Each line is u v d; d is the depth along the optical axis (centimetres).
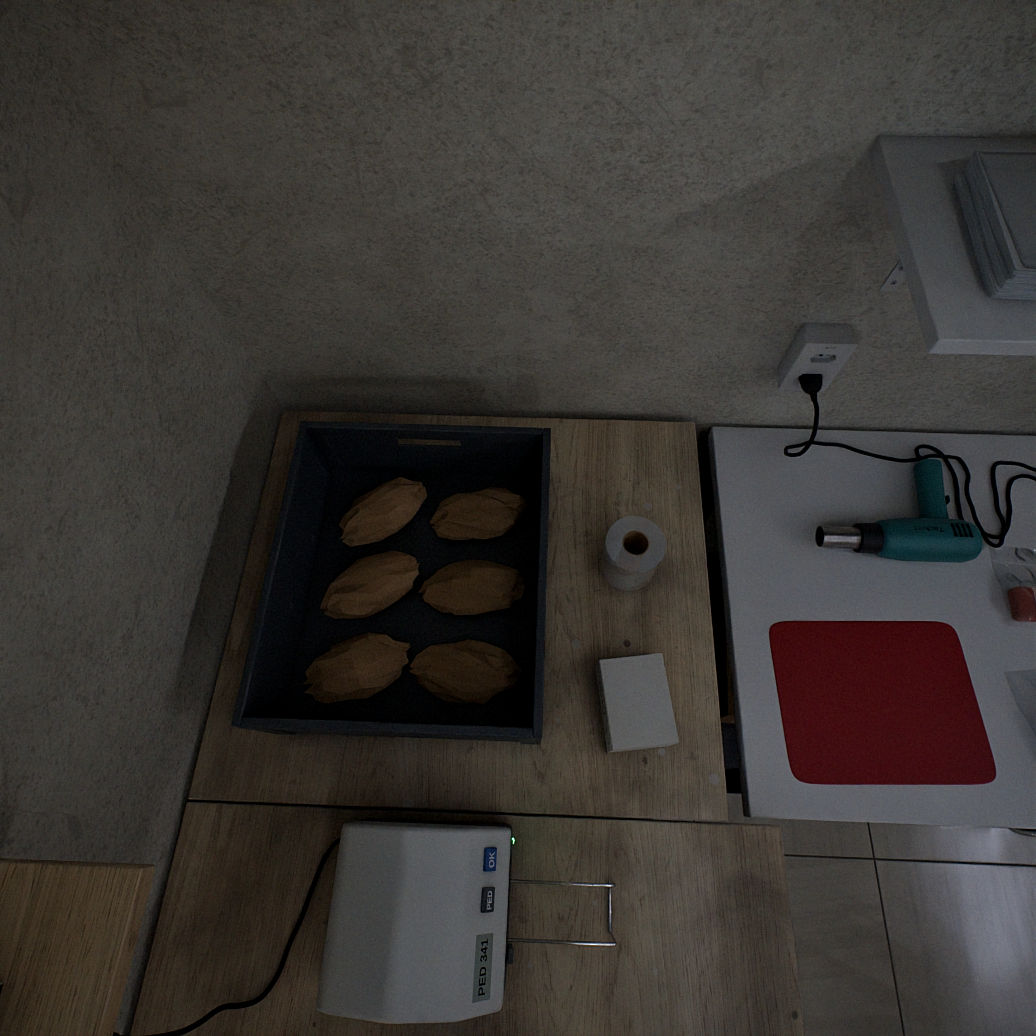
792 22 56.5
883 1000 147.9
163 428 81.7
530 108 64.6
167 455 82.8
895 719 94.5
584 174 71.3
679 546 103.4
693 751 90.1
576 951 80.0
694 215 75.8
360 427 94.9
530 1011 77.5
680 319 92.6
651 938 80.6
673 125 65.6
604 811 86.8
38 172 60.7
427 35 58.6
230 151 70.3
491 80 62.1
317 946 80.4
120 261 72.6
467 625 96.6
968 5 54.8
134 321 75.4
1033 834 96.0
